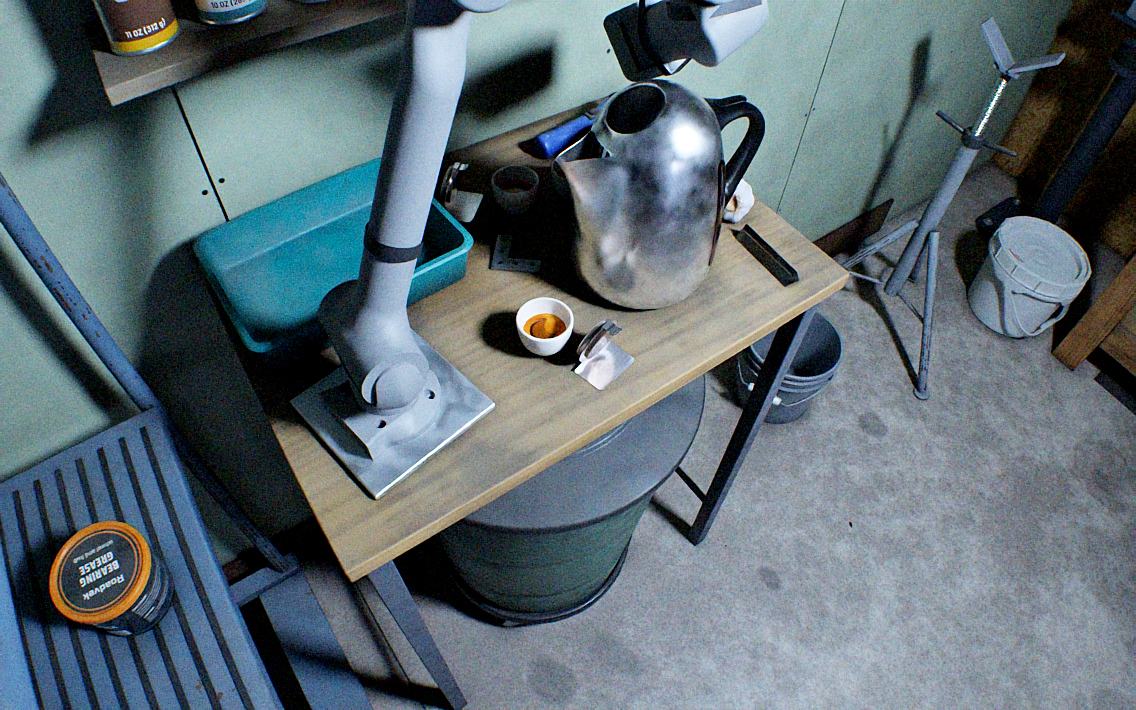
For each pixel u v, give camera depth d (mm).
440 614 1449
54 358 809
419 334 779
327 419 694
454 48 459
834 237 2087
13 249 687
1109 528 1627
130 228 767
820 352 1775
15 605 672
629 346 783
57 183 675
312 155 859
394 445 679
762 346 1867
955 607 1496
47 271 644
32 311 749
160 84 540
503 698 1348
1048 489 1697
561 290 831
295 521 1398
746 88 1316
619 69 1081
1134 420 1848
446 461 681
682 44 619
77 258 746
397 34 814
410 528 635
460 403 714
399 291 574
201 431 1062
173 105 704
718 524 1611
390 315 587
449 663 1386
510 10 886
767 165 1567
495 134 1022
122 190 730
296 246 854
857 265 2185
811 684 1386
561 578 1127
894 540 1599
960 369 1938
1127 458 1764
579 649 1418
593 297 827
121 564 636
